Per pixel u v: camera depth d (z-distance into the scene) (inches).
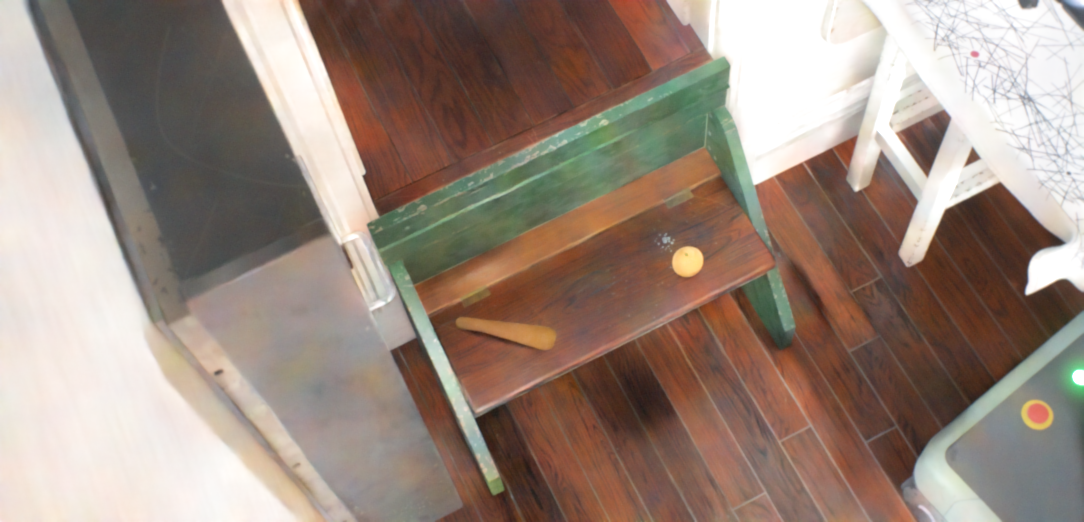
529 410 95.37
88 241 27.44
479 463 88.95
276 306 30.91
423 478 45.65
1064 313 95.68
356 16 85.38
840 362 95.28
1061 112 68.20
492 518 92.14
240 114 32.06
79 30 33.50
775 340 95.93
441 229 81.79
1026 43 70.13
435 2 85.42
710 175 89.90
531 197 85.33
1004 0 71.40
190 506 25.02
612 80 81.90
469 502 92.75
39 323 20.29
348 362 35.22
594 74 82.17
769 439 93.18
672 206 89.05
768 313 94.51
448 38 84.13
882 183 101.27
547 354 85.10
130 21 33.51
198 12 33.48
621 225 88.73
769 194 101.54
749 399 94.56
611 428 94.35
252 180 31.23
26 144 25.81
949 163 84.18
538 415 95.15
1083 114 68.07
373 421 39.38
